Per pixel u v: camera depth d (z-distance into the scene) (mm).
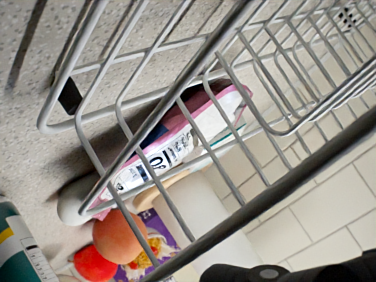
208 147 331
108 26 262
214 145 615
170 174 306
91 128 382
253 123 799
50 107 245
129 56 260
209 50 156
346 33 513
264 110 764
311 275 153
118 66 314
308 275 155
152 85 381
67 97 275
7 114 277
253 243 890
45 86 277
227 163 874
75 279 699
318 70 690
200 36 297
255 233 879
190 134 425
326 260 784
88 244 887
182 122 414
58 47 249
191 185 744
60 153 388
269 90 393
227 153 866
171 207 294
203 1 303
